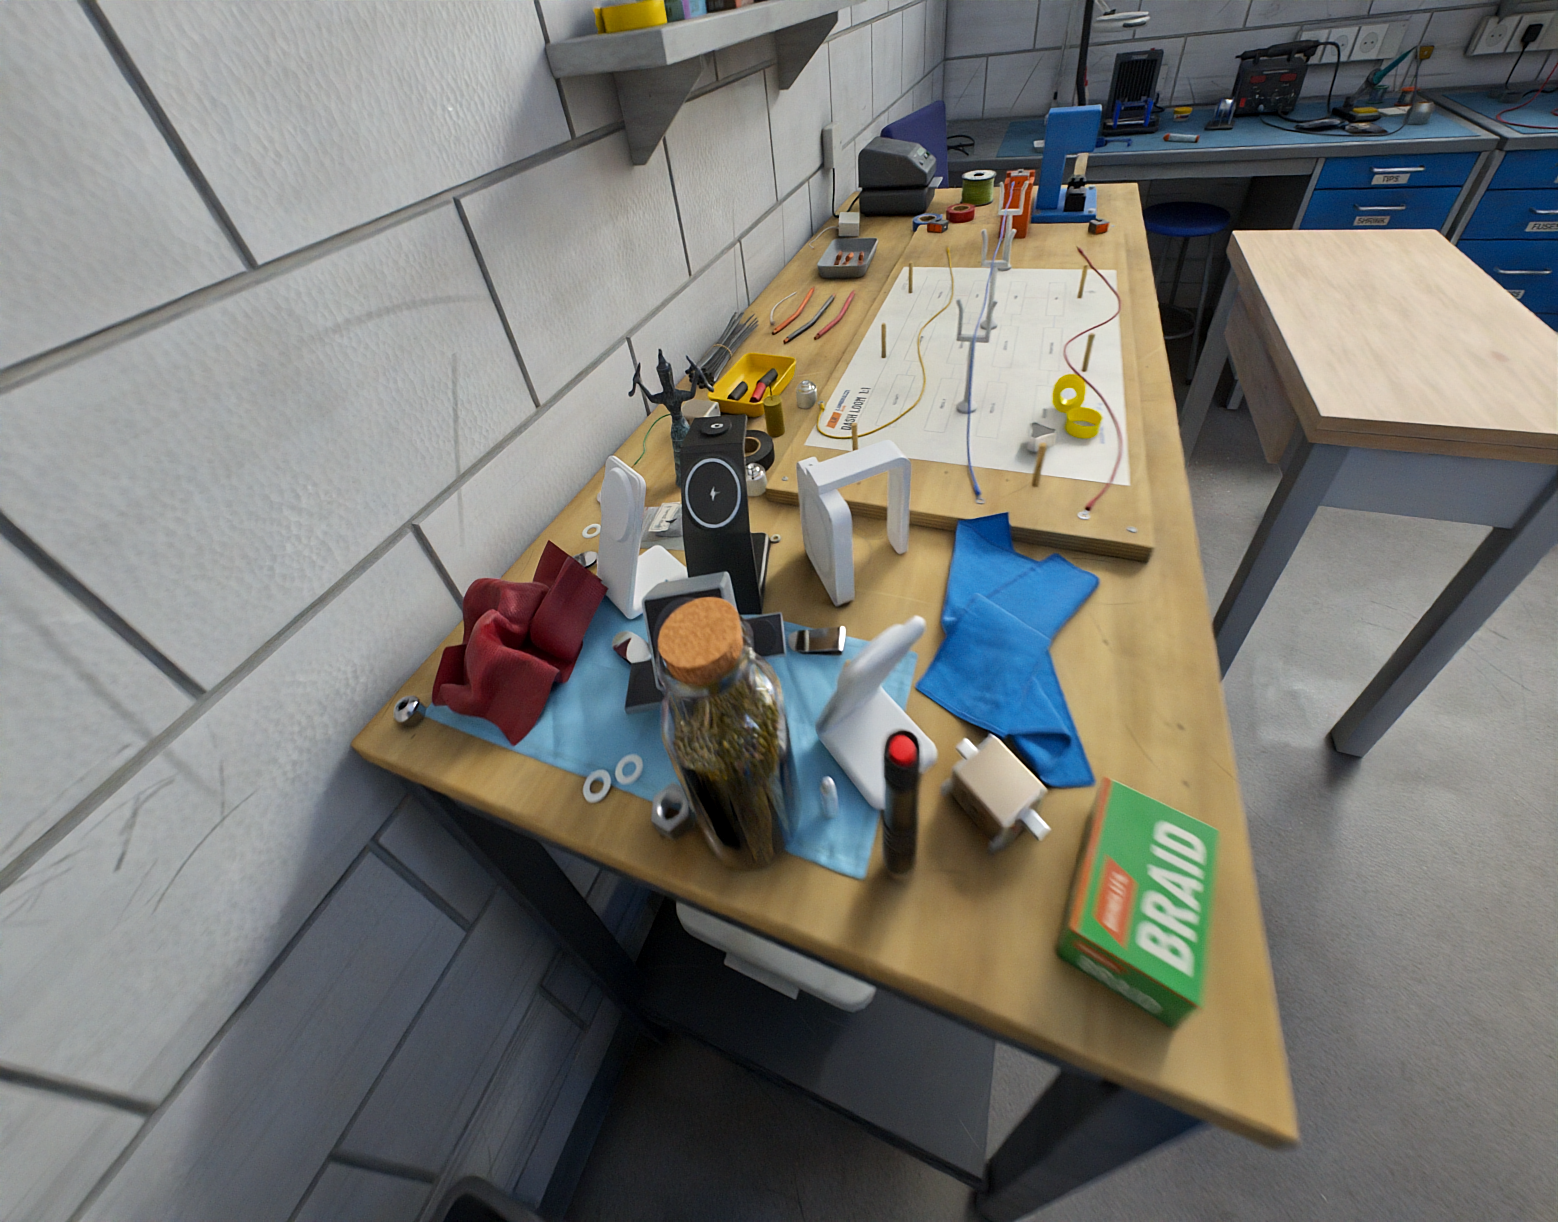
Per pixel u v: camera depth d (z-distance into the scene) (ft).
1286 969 3.649
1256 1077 1.022
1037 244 3.740
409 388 1.784
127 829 1.322
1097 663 1.634
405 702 1.740
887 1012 3.149
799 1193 3.212
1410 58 6.885
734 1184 3.264
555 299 2.274
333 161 1.511
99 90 1.130
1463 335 3.542
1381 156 5.864
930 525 2.089
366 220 1.604
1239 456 7.095
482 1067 2.504
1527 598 5.290
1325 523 6.188
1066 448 2.224
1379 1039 3.381
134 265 1.207
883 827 1.194
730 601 1.516
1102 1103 1.262
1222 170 6.389
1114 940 1.065
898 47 6.174
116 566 1.245
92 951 1.296
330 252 1.542
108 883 1.305
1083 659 1.648
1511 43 6.475
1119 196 4.418
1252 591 3.975
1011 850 1.322
